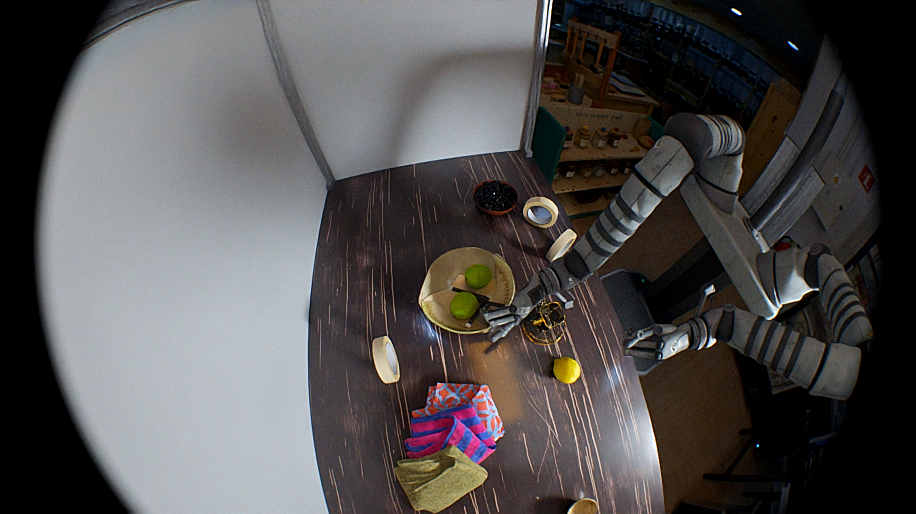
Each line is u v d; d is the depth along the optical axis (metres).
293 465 0.300
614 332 0.567
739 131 0.299
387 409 0.483
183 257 0.218
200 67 0.199
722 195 0.419
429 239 0.760
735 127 0.295
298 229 0.647
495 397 0.500
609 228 0.420
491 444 0.404
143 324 0.113
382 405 0.488
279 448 0.292
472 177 0.919
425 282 0.610
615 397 0.465
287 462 0.289
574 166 1.424
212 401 0.195
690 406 0.878
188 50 0.149
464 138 0.927
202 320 0.237
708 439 0.680
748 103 1.901
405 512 0.324
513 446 0.427
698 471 0.559
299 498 0.248
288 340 0.483
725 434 0.636
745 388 0.743
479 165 0.960
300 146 0.689
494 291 0.643
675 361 1.085
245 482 0.159
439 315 0.584
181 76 0.159
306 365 0.527
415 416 0.469
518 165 0.959
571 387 0.498
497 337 0.491
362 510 0.314
